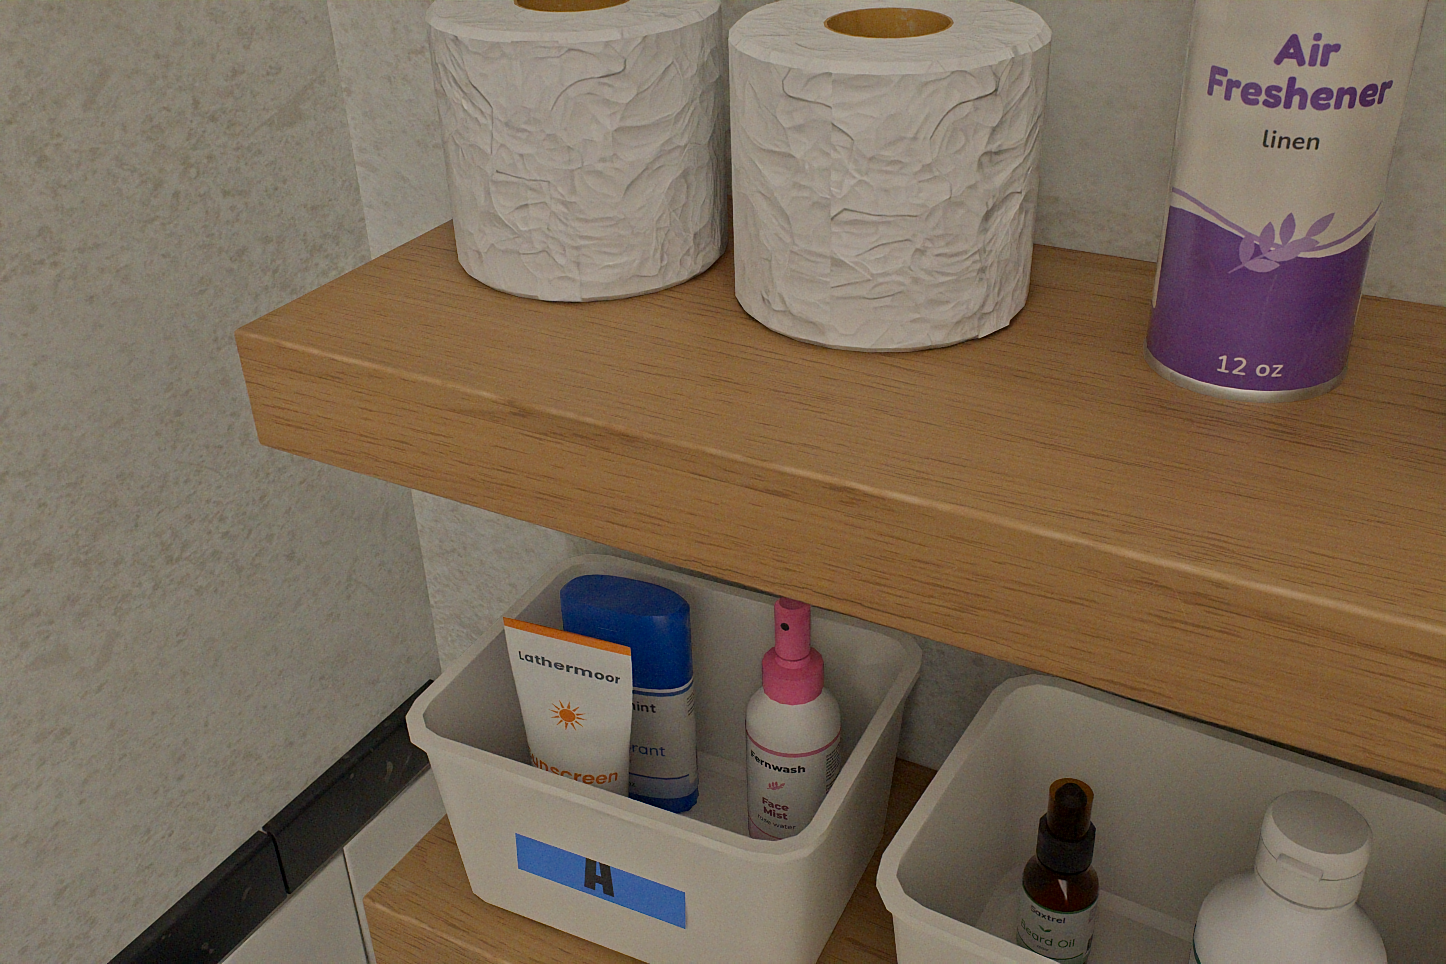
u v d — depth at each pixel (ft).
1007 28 1.585
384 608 2.825
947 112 1.502
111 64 2.010
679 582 2.353
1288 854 1.532
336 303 1.813
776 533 1.476
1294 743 1.293
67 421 2.078
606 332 1.717
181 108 2.129
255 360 1.756
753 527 1.488
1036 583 1.347
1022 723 2.126
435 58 1.735
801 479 1.426
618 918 2.082
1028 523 1.328
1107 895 2.193
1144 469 1.406
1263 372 1.502
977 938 1.700
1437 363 1.585
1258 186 1.409
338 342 1.712
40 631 2.122
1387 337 1.644
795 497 1.441
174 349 2.218
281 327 1.753
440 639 2.996
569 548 2.669
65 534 2.120
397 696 2.930
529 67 1.640
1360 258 1.465
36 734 2.159
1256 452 1.429
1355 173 1.397
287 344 1.716
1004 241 1.620
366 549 2.735
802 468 1.426
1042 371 1.596
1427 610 1.197
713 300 1.790
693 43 1.702
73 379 2.071
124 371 2.146
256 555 2.478
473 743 2.220
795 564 1.483
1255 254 1.443
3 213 1.917
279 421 1.790
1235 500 1.353
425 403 1.644
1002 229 1.609
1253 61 1.361
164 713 2.376
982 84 1.501
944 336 1.638
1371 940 1.599
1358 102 1.358
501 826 2.084
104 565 2.196
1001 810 2.156
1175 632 1.298
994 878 2.188
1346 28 1.320
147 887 2.435
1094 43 1.770
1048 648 1.376
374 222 2.516
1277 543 1.288
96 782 2.283
